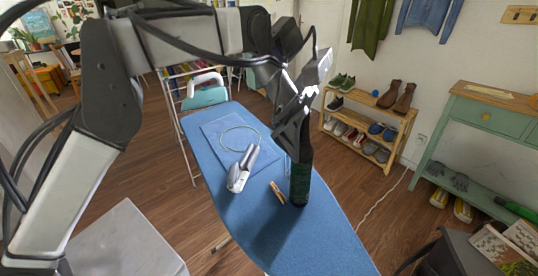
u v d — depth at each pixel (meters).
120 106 0.228
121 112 0.231
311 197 0.497
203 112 0.924
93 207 1.619
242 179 0.527
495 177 1.336
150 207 1.597
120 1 6.390
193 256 1.269
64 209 0.253
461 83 1.293
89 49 0.194
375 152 1.957
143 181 1.843
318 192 0.509
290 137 0.379
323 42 2.443
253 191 0.521
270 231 0.427
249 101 3.276
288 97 0.357
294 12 2.651
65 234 0.264
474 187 1.380
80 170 0.246
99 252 0.404
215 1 3.630
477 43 1.242
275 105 0.327
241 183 0.518
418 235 1.317
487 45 1.206
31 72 1.768
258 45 0.309
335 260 0.373
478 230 0.773
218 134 0.756
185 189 1.741
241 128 0.786
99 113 0.219
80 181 0.251
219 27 0.275
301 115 0.341
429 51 1.474
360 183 1.717
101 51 0.200
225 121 0.839
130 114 0.238
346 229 0.423
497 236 0.656
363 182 1.724
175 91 1.577
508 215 1.191
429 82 1.528
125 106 0.230
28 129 1.477
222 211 0.474
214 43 0.282
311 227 0.431
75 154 0.235
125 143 0.257
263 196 0.506
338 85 2.080
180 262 0.382
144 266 0.378
